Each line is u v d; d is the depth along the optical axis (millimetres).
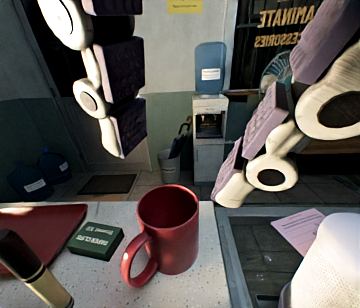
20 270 138
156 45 1475
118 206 336
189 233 185
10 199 1658
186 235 182
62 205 317
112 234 251
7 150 1641
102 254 227
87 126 1918
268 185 52
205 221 291
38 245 263
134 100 74
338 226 118
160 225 269
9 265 132
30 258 143
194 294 196
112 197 1732
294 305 149
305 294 133
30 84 1699
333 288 108
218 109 1387
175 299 193
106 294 201
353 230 115
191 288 201
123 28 54
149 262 210
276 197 1610
